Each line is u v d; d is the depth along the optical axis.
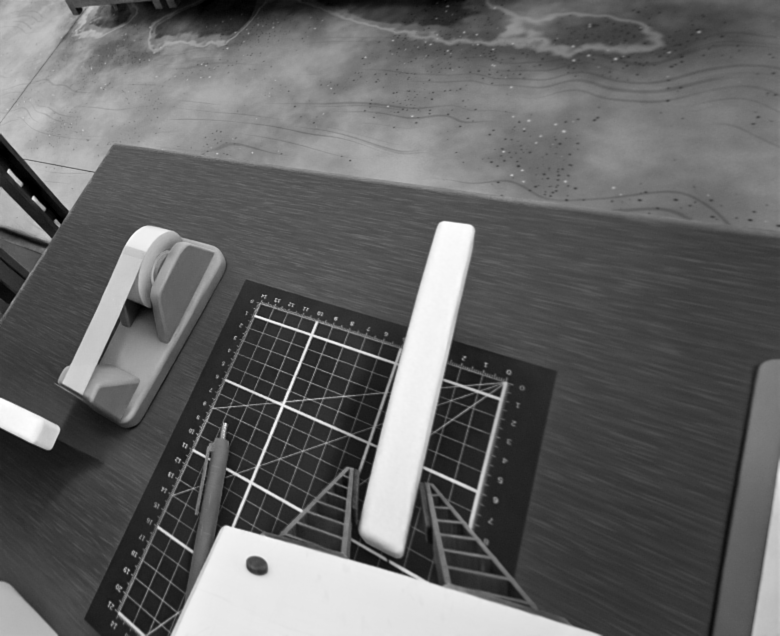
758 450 0.221
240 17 2.138
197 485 0.312
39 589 0.322
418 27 1.666
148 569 0.298
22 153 2.312
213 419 0.330
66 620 0.305
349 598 0.132
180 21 2.328
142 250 0.340
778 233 0.259
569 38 1.401
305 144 1.610
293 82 1.786
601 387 0.255
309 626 0.123
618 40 1.337
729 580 0.206
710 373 0.242
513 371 0.272
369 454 0.280
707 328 0.251
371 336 0.314
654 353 0.254
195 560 0.281
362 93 1.620
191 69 2.091
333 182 0.391
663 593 0.213
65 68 2.564
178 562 0.293
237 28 2.105
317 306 0.340
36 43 2.871
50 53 2.727
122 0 2.347
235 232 0.407
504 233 0.315
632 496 0.231
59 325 0.436
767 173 1.045
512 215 0.318
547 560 0.231
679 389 0.243
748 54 1.183
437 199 0.346
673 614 0.209
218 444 0.309
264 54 1.938
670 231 0.278
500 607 0.128
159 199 0.464
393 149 1.456
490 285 0.302
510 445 0.256
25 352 0.436
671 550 0.218
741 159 1.077
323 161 1.543
